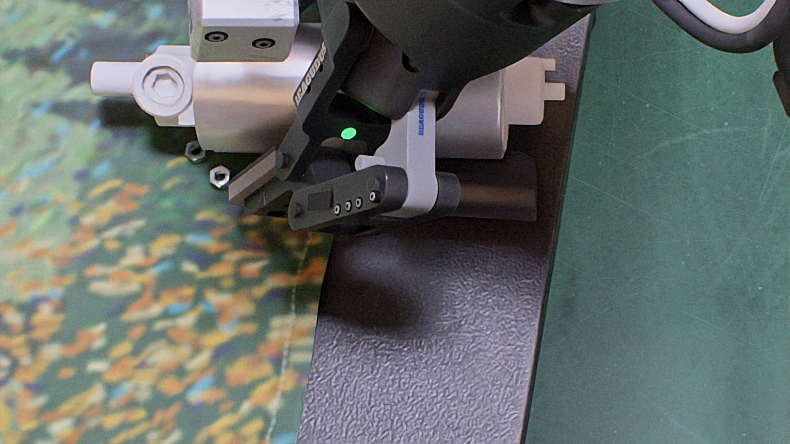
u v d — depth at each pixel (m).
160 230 0.649
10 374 0.636
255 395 0.626
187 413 0.626
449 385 0.621
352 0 0.564
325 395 0.624
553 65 0.625
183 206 0.652
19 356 0.638
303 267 0.636
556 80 0.656
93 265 0.647
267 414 0.623
